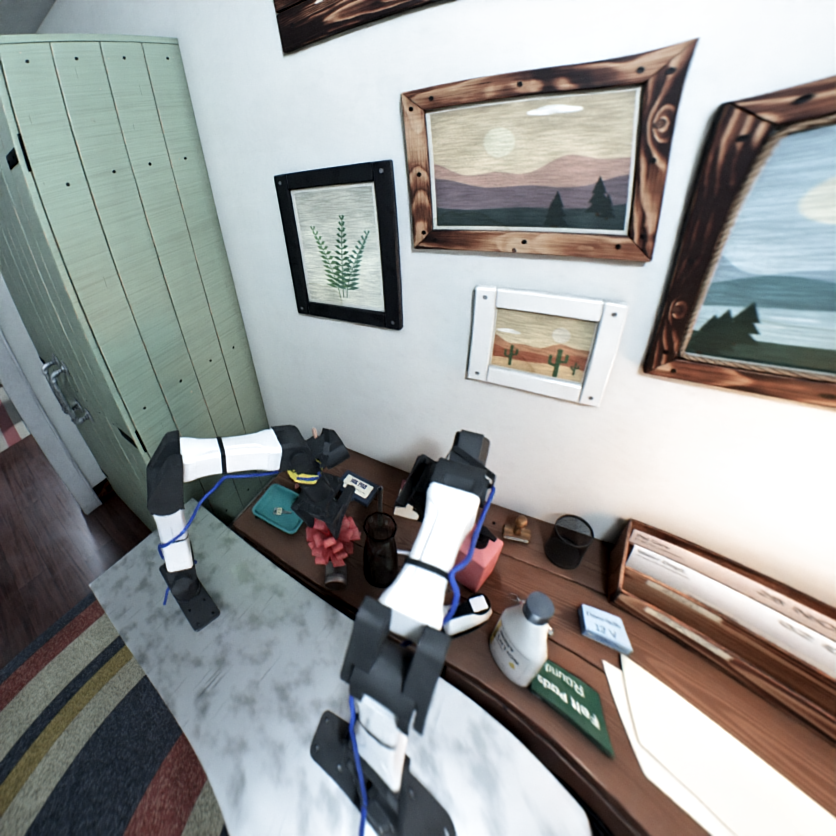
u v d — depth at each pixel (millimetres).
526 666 432
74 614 1363
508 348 637
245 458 609
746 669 429
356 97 639
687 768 397
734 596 452
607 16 351
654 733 413
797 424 386
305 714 478
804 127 296
